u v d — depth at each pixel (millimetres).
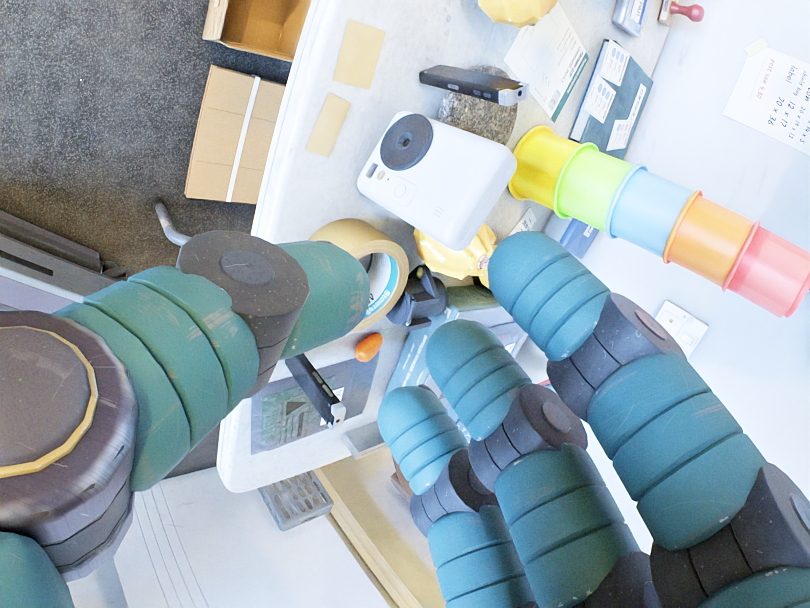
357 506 1730
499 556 101
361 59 282
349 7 254
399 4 274
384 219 390
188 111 829
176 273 74
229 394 73
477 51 345
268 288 85
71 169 722
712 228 316
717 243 312
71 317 54
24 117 602
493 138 404
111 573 1050
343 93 291
